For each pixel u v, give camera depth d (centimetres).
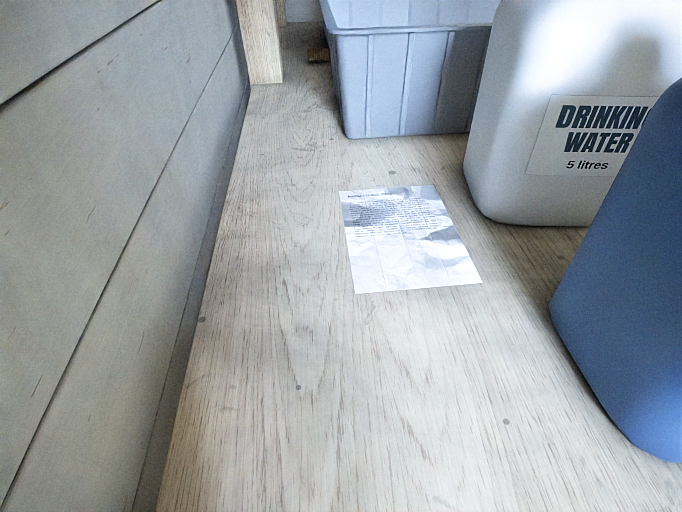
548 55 31.3
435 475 24.5
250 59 76.9
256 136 61.7
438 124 59.1
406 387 29.1
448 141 59.1
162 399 30.9
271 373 30.2
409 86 54.4
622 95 32.6
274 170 53.6
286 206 47.1
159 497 23.8
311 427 27.0
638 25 29.5
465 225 43.6
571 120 34.3
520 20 33.5
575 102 33.2
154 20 35.1
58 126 20.6
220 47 62.3
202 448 26.0
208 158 50.3
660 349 21.9
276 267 39.1
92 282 22.7
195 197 43.6
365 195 48.4
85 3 23.9
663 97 21.0
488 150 41.1
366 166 53.9
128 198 27.9
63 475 18.7
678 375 21.0
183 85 42.3
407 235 42.4
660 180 21.0
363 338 32.5
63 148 20.9
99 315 23.1
